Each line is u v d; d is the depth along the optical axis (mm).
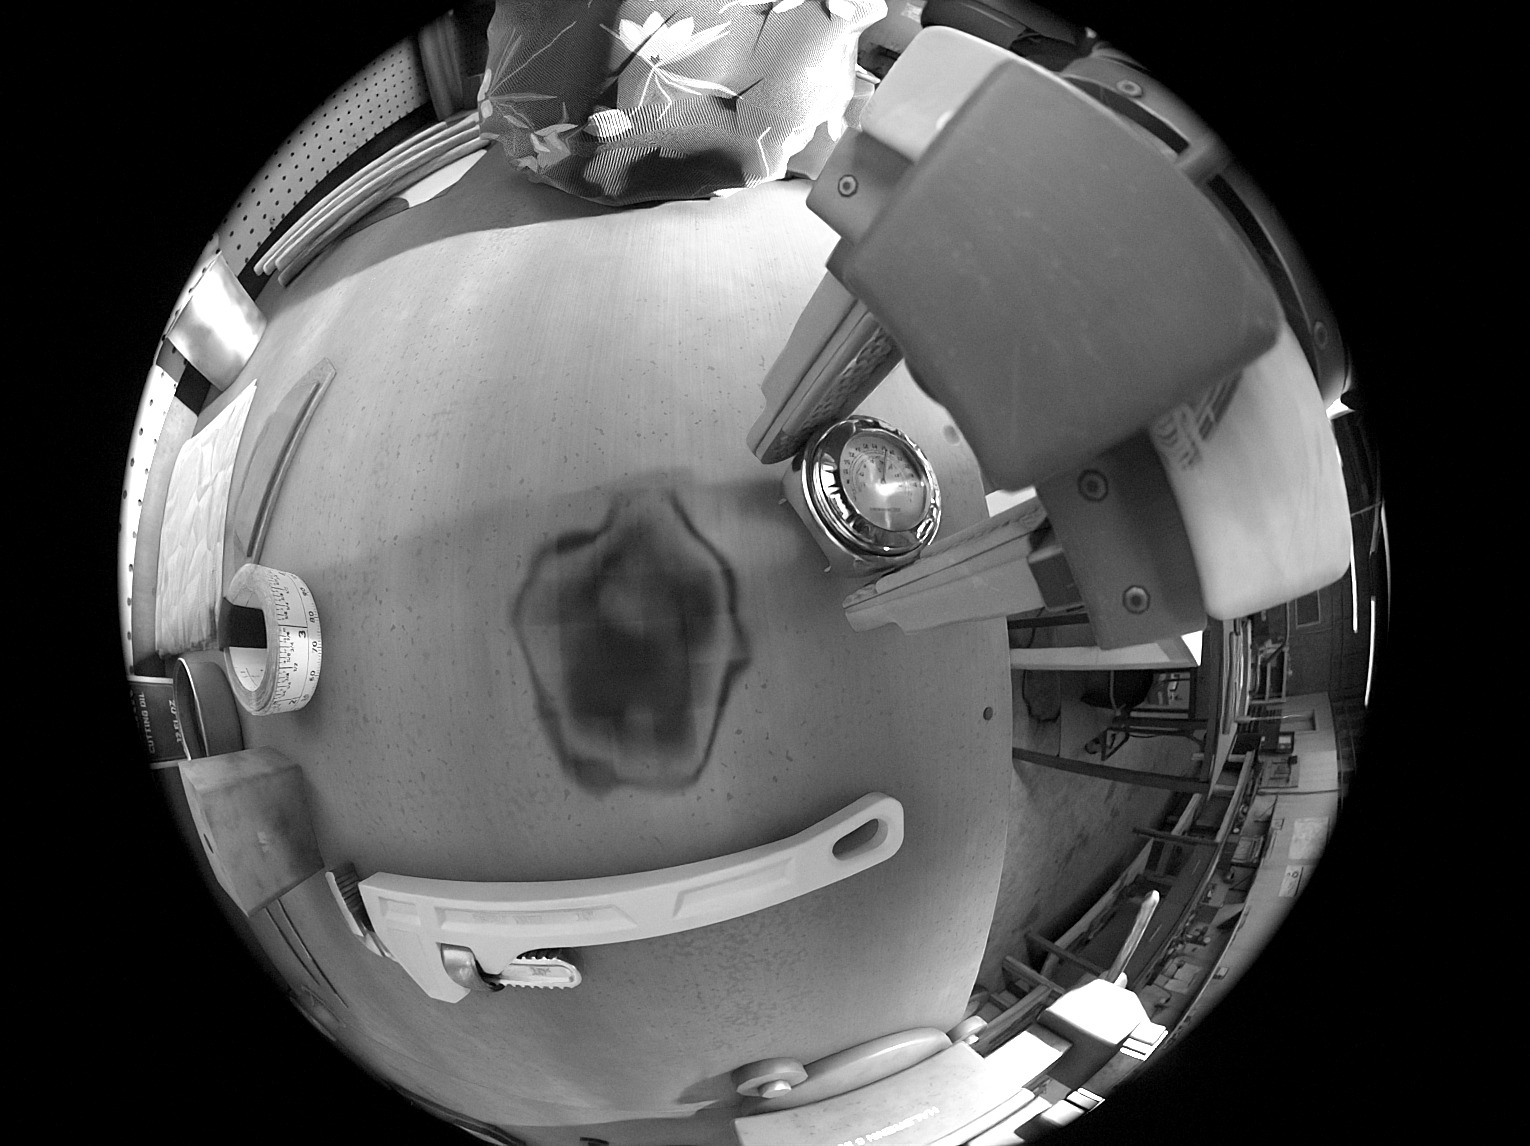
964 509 172
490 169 147
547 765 112
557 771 112
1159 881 1090
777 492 149
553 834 106
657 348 148
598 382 139
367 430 109
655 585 132
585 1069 67
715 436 147
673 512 138
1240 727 1598
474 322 129
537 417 131
